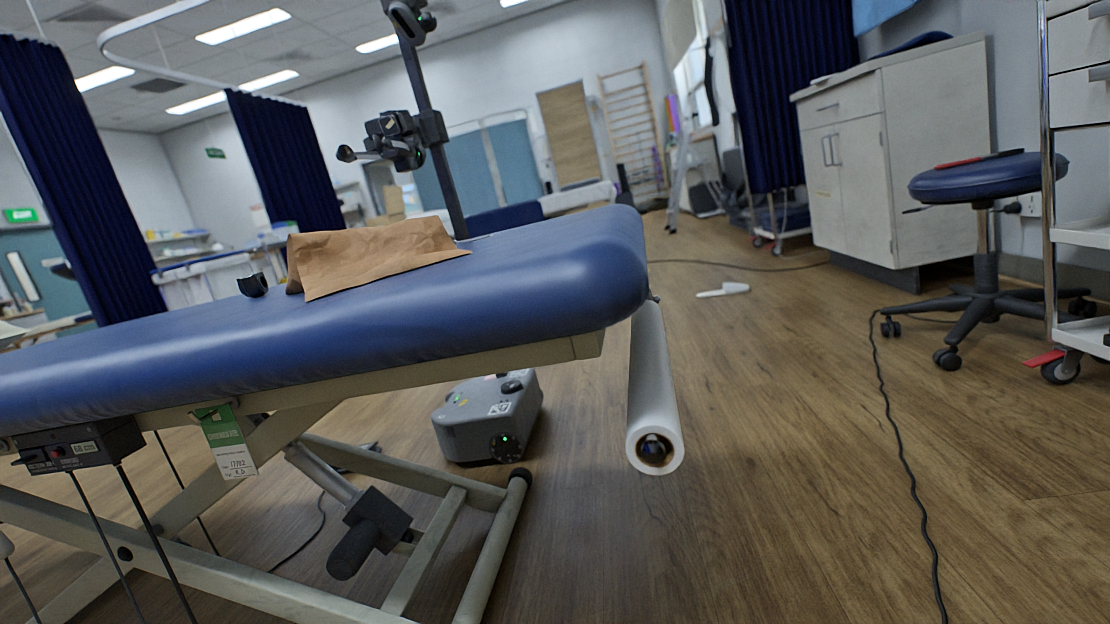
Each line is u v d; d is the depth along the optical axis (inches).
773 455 44.40
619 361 75.99
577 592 34.95
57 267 167.64
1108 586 26.50
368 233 29.21
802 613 29.30
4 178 257.83
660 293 109.59
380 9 248.34
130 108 293.93
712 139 220.33
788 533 35.38
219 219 365.37
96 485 80.22
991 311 53.34
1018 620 25.97
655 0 295.34
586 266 17.36
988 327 57.46
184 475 74.94
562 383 73.10
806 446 44.48
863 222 77.43
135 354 22.79
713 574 33.56
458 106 324.56
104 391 22.58
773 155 97.26
